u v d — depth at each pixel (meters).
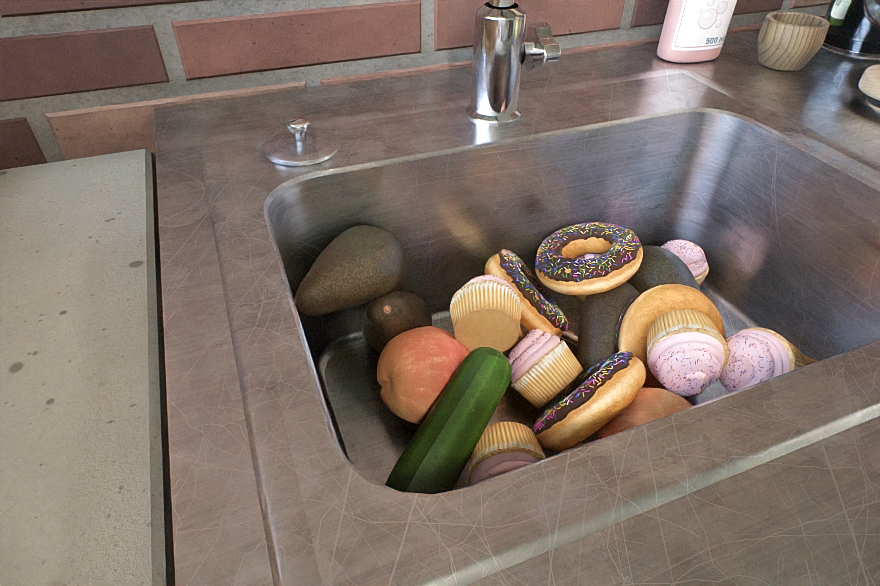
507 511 0.250
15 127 0.544
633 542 0.243
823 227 0.518
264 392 0.297
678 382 0.450
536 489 0.258
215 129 0.542
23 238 0.473
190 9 0.540
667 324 0.465
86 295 0.420
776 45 0.659
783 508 0.255
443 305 0.611
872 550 0.241
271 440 0.275
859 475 0.268
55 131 0.558
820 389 0.305
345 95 0.607
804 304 0.549
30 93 0.531
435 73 0.659
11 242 0.469
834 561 0.238
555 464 0.268
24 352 0.376
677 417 0.290
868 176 0.481
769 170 0.558
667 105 0.590
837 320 0.522
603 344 0.524
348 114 0.571
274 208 0.454
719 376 0.470
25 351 0.377
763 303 0.592
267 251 0.392
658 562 0.237
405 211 0.528
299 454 0.271
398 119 0.557
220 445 0.277
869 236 0.483
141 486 0.304
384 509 0.250
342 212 0.504
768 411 0.293
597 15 0.696
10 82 0.521
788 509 0.255
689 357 0.439
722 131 0.591
